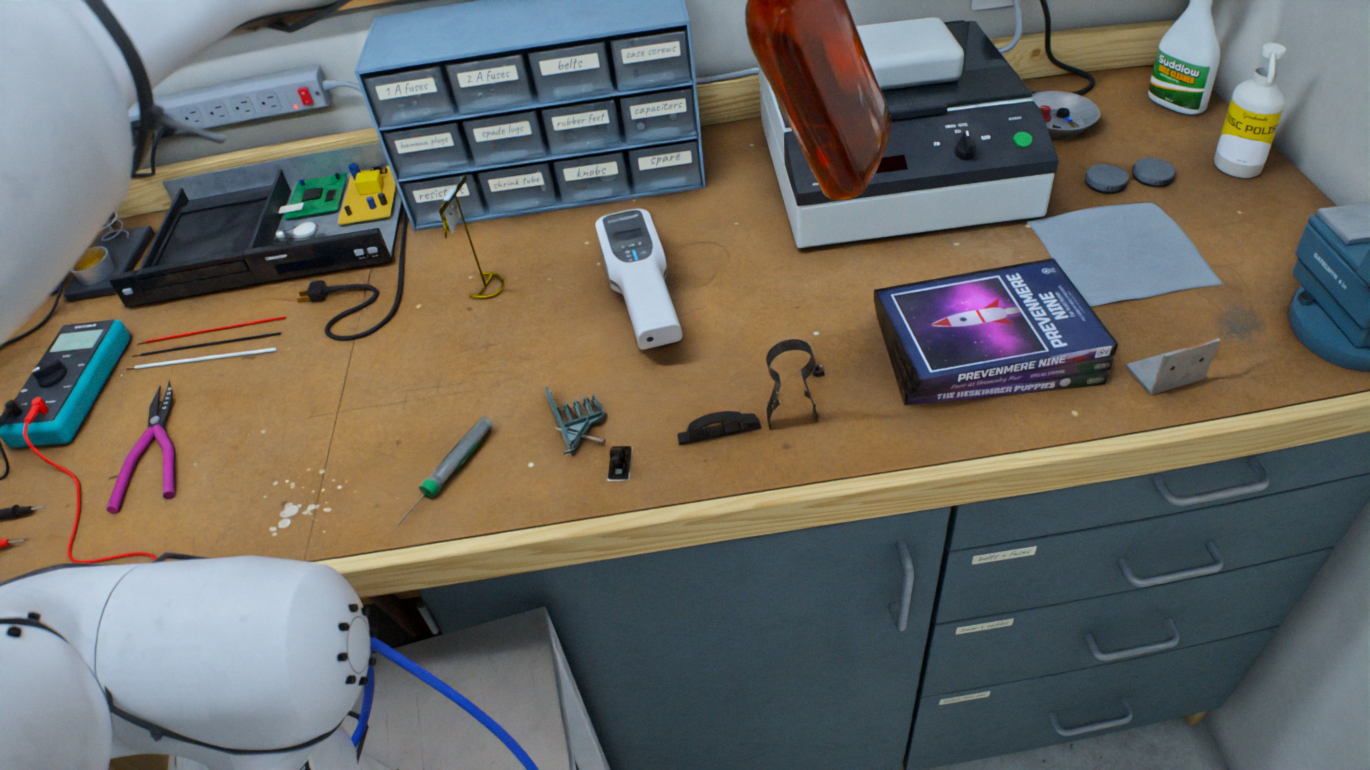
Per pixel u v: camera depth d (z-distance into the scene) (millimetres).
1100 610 1074
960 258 987
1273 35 1064
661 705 1105
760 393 868
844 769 1320
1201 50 1095
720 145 1209
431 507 806
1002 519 910
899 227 1006
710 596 945
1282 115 1078
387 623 1770
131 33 318
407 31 1043
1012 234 1009
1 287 199
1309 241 844
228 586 467
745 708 1138
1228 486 923
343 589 500
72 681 366
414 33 1037
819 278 986
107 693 443
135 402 948
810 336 920
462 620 919
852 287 970
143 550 800
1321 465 923
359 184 1162
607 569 888
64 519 835
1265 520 984
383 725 813
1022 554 961
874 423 827
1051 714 1271
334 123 1207
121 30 249
